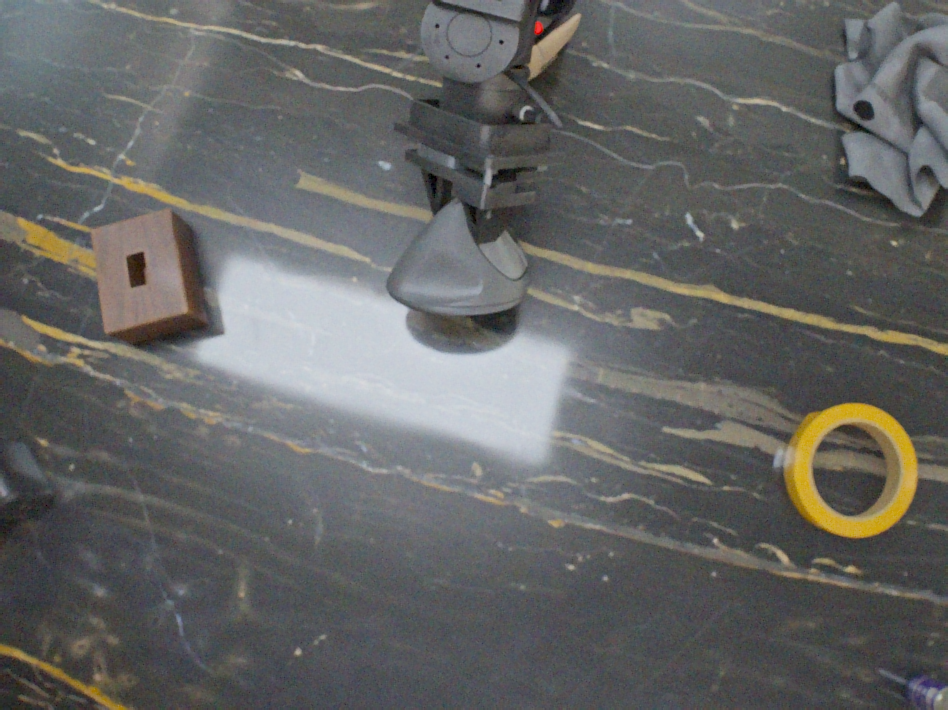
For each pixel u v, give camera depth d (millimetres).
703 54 733
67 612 565
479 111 525
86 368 630
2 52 730
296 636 565
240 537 589
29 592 568
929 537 591
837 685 554
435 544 590
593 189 688
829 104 718
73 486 598
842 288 660
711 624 571
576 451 615
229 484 602
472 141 514
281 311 649
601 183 689
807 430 597
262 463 608
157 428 615
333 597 576
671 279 662
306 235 671
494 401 628
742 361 639
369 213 678
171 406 622
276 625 567
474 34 458
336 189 685
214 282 656
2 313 644
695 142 703
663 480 608
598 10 747
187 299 604
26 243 665
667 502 602
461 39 460
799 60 733
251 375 631
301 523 594
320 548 588
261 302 651
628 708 550
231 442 613
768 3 754
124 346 637
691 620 572
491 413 624
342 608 573
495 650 564
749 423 623
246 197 682
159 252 613
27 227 670
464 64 463
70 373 628
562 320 650
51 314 645
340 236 671
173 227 621
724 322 650
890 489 593
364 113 709
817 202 686
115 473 602
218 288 655
